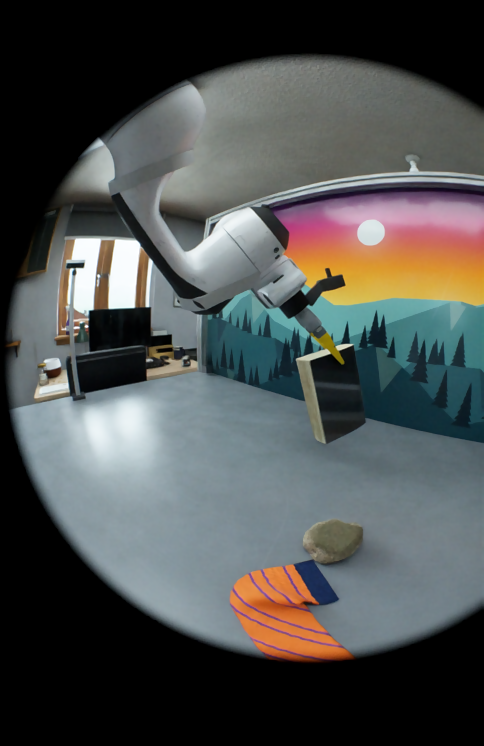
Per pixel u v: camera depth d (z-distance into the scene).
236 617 0.141
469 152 0.672
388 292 0.674
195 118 0.124
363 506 0.368
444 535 0.273
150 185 0.158
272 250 0.308
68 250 1.087
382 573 0.222
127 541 0.201
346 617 0.153
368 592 0.191
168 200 1.457
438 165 0.897
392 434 0.647
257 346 0.966
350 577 0.220
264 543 0.276
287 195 0.772
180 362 1.702
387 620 0.139
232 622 0.131
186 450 0.488
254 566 0.231
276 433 0.627
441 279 0.587
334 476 0.458
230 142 0.858
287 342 0.885
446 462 0.490
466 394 0.585
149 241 0.211
